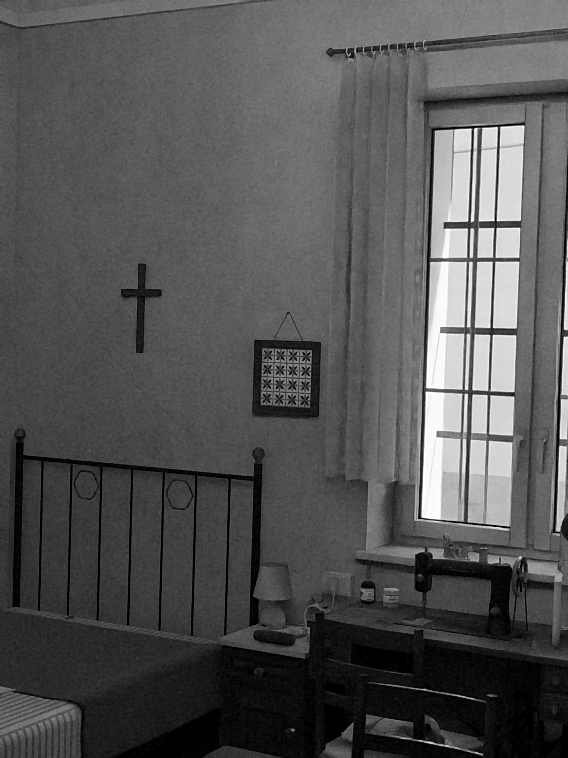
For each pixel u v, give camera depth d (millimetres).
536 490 4609
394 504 4903
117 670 4416
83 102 5304
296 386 4830
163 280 5128
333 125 4749
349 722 4762
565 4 4320
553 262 4563
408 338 4541
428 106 4806
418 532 4834
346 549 4755
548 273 4573
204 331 5039
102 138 5260
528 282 4609
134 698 4240
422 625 4275
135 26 5171
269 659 4515
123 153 5211
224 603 5017
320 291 4787
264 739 4532
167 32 5097
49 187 5398
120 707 4174
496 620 4174
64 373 5378
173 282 5105
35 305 5447
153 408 5163
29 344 5466
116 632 4967
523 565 4215
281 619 4735
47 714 3919
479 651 4011
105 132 5253
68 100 5341
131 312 5207
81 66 5305
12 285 5492
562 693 3901
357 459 4602
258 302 4918
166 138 5108
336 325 4667
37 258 5437
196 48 5032
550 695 3916
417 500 4858
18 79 5468
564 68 4325
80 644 4763
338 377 4597
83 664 4483
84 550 5344
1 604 5523
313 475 4816
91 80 5282
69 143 5343
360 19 4688
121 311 5231
